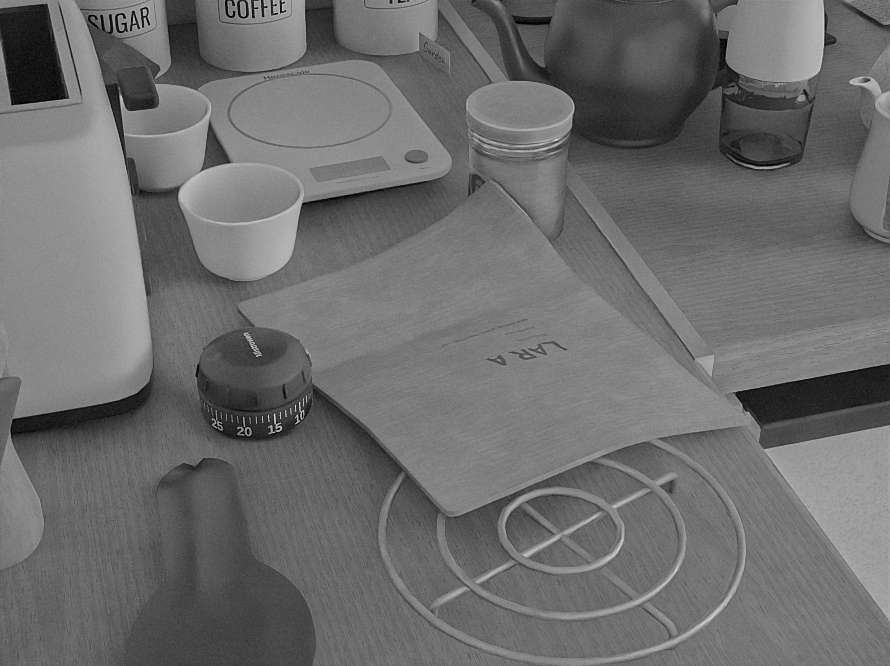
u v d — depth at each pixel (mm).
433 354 1007
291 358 946
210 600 828
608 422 930
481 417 934
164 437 954
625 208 1184
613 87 1206
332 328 1041
